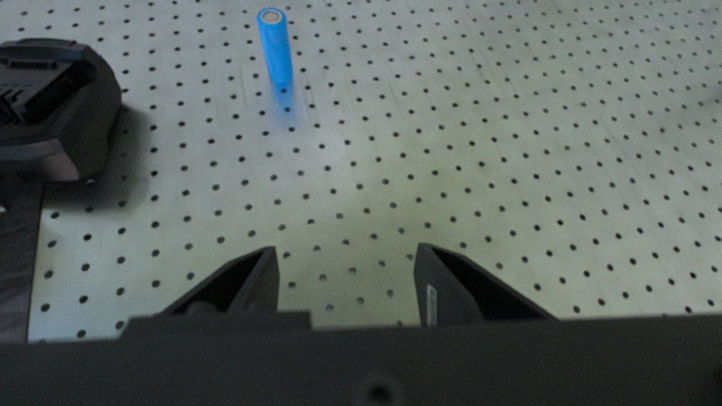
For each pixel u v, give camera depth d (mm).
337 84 349
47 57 266
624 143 353
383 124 333
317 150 314
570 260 292
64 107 246
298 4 393
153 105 319
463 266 94
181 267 259
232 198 286
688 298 288
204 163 297
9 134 220
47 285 245
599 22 433
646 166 343
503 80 374
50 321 235
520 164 329
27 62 254
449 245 287
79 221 266
